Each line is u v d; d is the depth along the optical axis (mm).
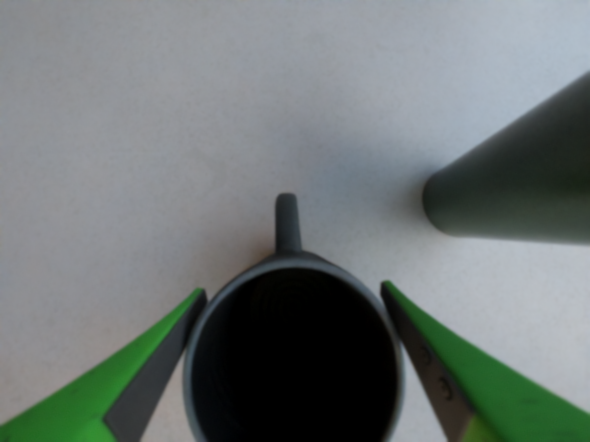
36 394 152
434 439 153
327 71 196
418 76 197
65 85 189
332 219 175
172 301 164
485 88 196
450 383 51
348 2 208
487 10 209
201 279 167
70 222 171
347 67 197
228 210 175
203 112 188
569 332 165
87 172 178
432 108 192
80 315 161
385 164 183
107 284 165
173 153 182
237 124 186
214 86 192
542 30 207
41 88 189
